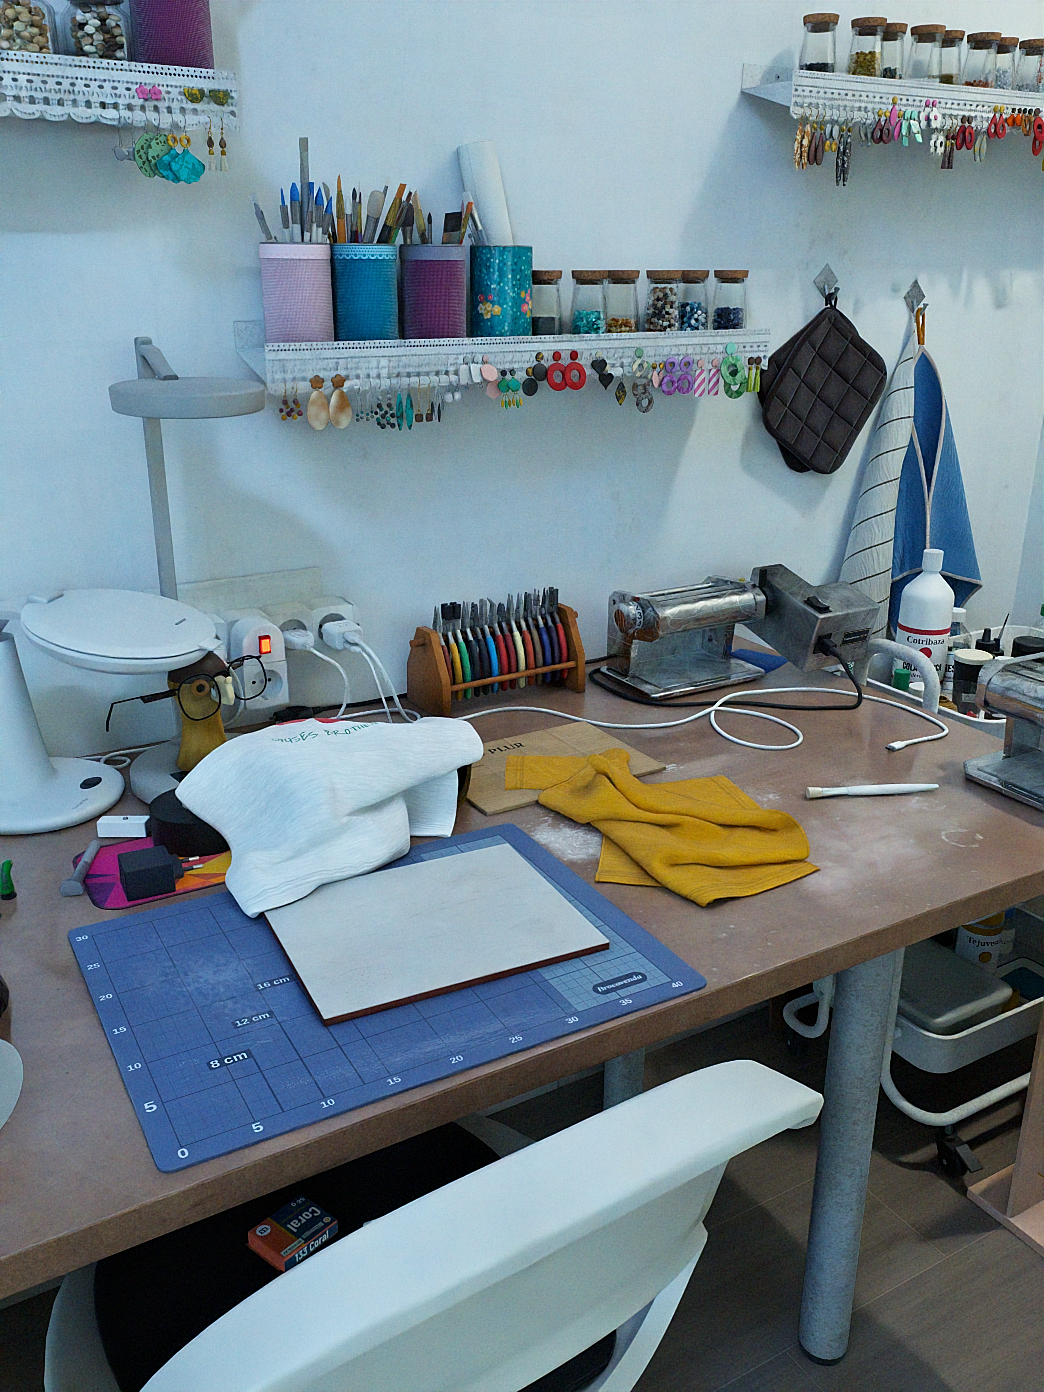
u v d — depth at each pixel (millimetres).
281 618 1445
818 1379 1486
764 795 1318
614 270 1532
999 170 1898
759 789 1333
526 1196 640
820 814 1274
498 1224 625
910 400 1876
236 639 1390
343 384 1342
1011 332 2023
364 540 1525
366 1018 923
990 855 1191
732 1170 1817
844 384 1833
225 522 1425
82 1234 733
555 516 1663
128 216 1274
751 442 1805
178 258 1311
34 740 1264
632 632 1616
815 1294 1471
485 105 1437
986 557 2167
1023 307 2020
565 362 1483
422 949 1001
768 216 1697
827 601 1628
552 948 1004
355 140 1371
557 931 1029
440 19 1380
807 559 1938
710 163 1622
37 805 1240
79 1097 842
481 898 1081
